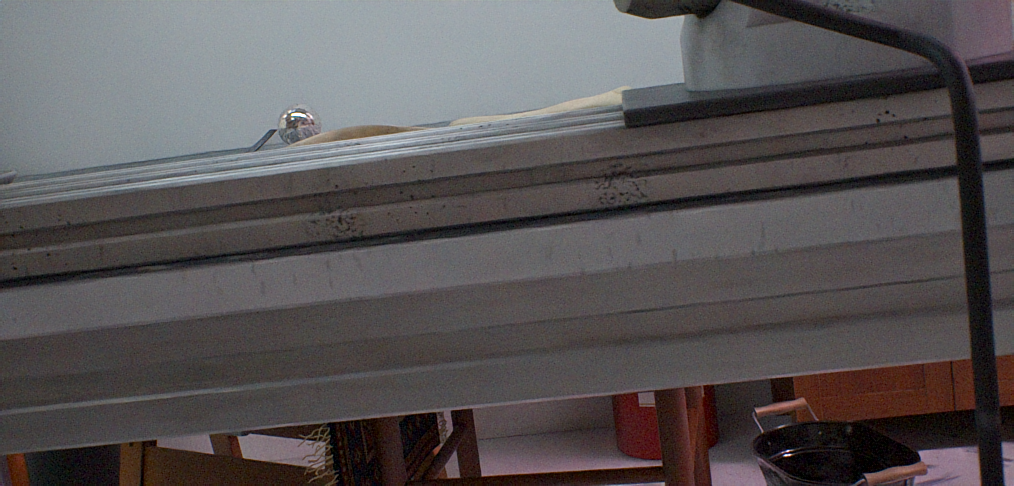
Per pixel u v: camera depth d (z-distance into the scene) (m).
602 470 1.642
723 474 2.570
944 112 0.407
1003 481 0.358
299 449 3.085
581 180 0.426
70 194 0.454
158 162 1.286
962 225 0.348
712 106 0.401
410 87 1.320
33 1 1.349
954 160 0.410
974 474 2.386
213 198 0.440
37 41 1.357
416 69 1.316
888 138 0.416
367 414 0.446
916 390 2.495
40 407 0.461
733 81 0.446
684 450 1.599
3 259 0.453
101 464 2.926
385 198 0.438
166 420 0.455
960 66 0.345
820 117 0.412
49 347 0.455
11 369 0.458
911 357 0.420
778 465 2.233
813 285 0.420
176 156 1.362
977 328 0.350
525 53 1.300
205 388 0.453
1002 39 0.437
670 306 0.427
